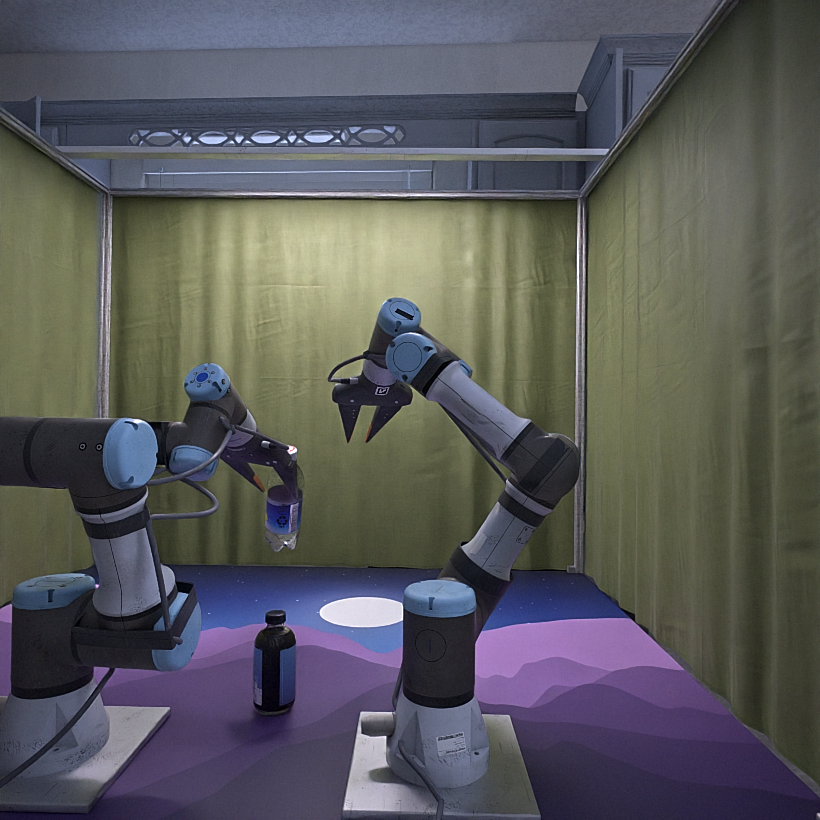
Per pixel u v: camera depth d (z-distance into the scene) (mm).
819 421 700
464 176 2406
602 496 1474
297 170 2431
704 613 960
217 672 978
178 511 1677
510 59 2402
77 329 1579
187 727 806
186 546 1678
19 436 606
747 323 843
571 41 2389
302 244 1686
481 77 2408
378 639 1131
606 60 1779
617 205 1422
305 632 1162
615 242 1431
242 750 752
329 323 1678
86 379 1614
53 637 690
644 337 1231
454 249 1679
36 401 1404
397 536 1676
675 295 1098
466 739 681
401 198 1669
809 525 715
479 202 1674
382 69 2431
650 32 2328
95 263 1645
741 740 791
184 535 1678
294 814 633
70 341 1536
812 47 719
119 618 662
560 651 1084
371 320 1682
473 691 713
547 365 1673
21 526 1368
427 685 686
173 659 687
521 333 1670
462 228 1679
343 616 1257
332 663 1019
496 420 715
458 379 735
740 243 865
